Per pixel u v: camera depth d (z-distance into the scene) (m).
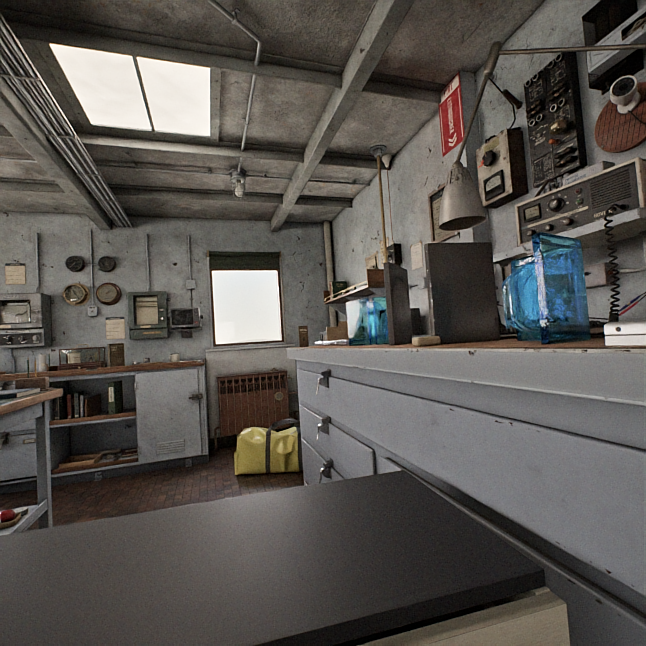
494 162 1.639
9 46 1.393
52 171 2.280
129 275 3.453
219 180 2.866
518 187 1.567
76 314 3.305
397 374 0.701
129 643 0.270
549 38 1.455
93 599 0.321
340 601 0.299
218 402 3.522
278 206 3.441
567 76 1.348
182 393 3.072
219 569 0.352
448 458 0.546
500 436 0.445
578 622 0.354
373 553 0.362
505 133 1.573
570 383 0.324
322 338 3.525
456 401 0.535
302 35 1.560
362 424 0.855
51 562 0.383
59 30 1.444
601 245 1.304
